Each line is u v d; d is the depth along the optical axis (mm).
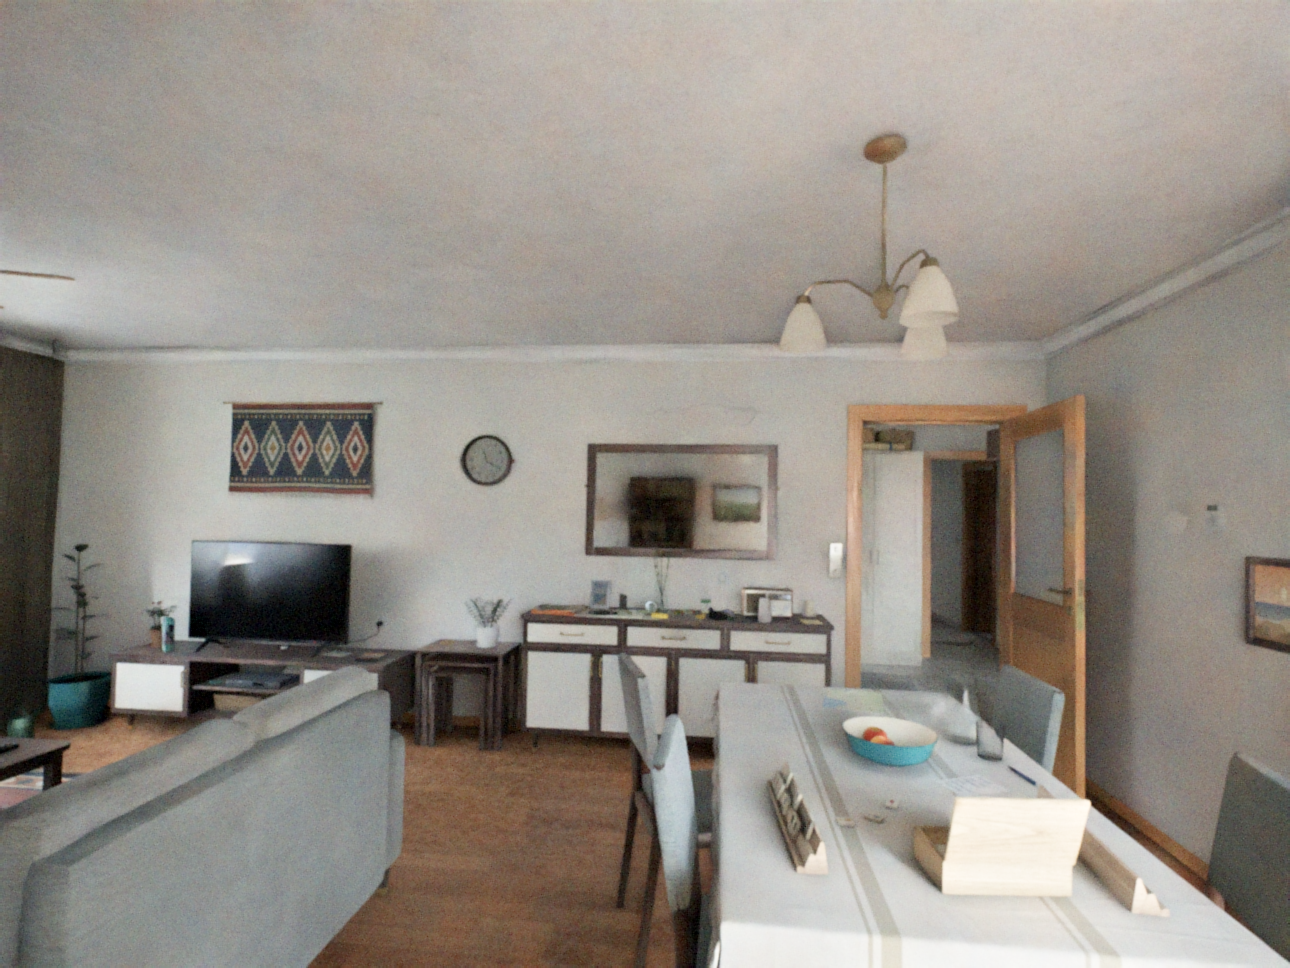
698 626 3799
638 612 4048
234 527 4609
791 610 3923
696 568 4257
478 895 2469
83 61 1611
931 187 2148
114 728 4201
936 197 2215
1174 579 2896
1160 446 3002
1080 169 2020
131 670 4124
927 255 1684
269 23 1471
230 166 2101
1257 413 2462
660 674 3809
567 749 3987
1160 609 2984
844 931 1102
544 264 2891
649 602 3976
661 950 2180
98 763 3638
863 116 1772
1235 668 2547
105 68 1635
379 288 3253
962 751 1957
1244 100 1674
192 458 4660
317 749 1930
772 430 4233
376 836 2275
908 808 1569
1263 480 2430
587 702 3849
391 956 2126
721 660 3775
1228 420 2602
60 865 1208
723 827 1458
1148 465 3084
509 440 4417
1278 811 1310
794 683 3727
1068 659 3222
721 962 1108
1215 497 2664
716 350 4238
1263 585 2405
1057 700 2007
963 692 5455
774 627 3736
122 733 4114
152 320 3908
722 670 3772
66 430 4774
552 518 4369
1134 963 1046
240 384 4639
